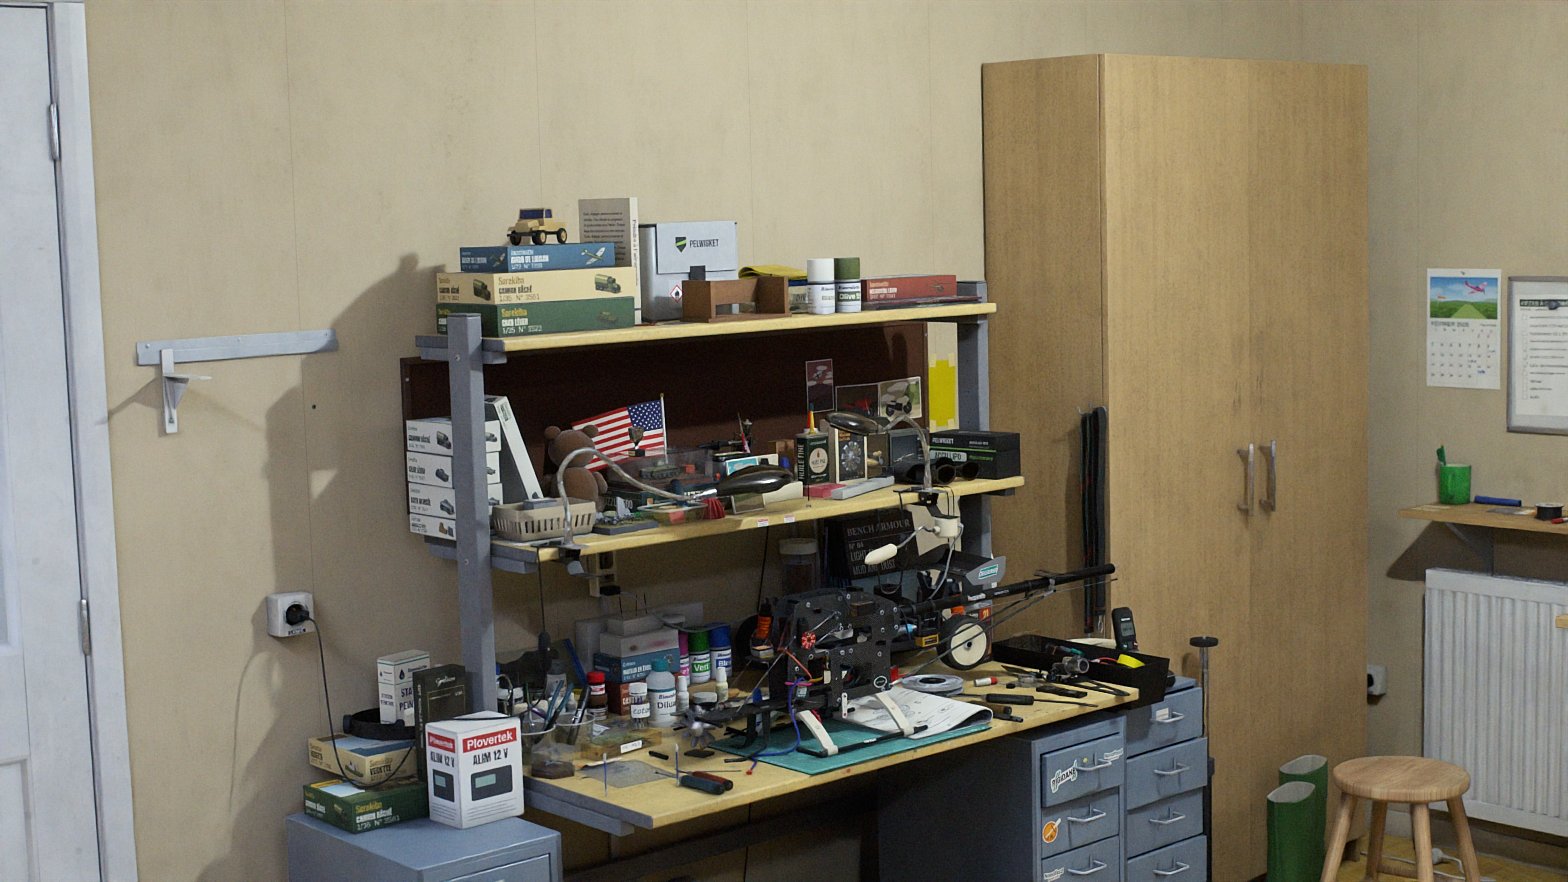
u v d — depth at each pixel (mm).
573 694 3993
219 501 3730
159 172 3618
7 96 3439
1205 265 4896
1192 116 4833
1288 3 5660
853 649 3915
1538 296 5257
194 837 3738
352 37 3843
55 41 3475
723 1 4400
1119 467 4747
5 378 3468
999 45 4944
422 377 3975
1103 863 4219
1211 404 4943
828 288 4187
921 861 4353
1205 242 4891
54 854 3572
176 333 3657
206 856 3756
